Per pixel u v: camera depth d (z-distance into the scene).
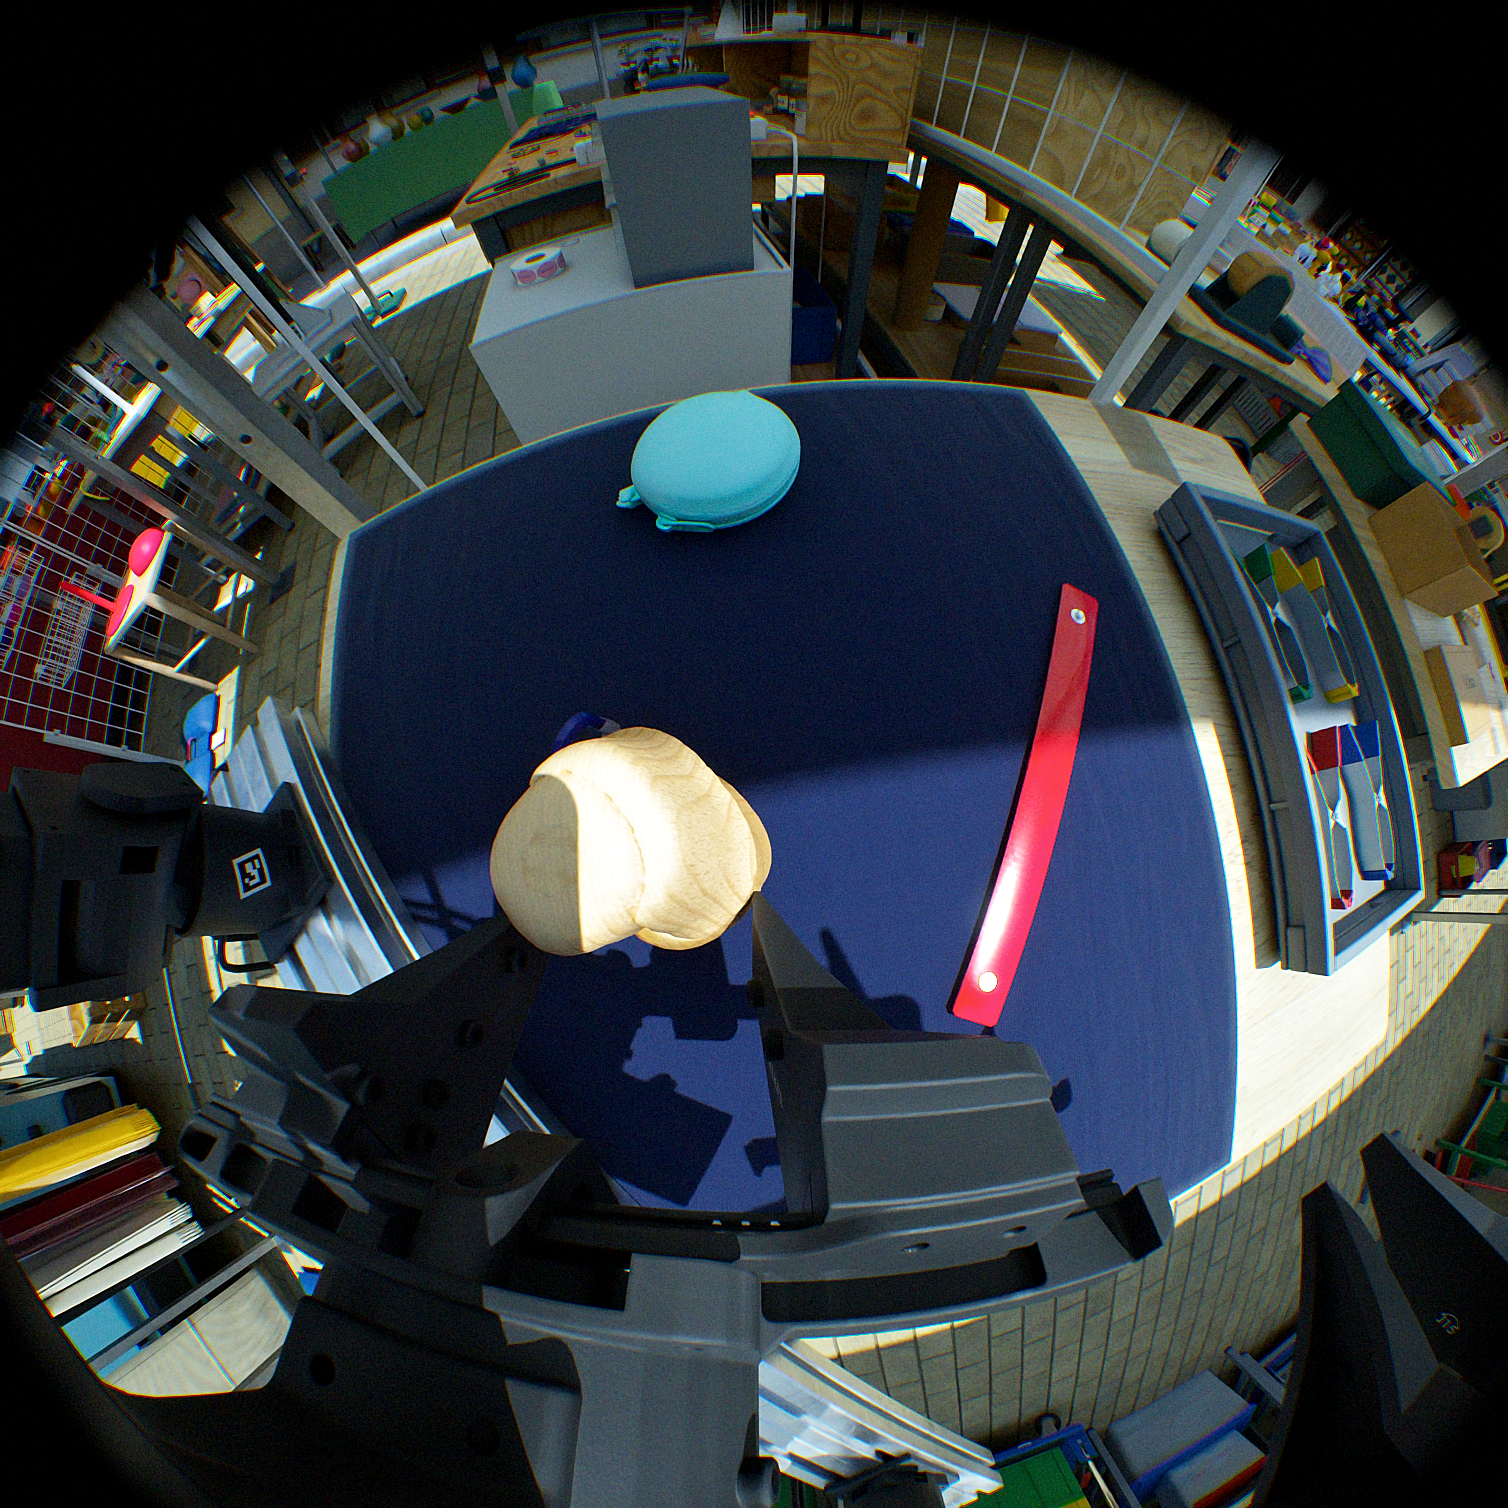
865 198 0.302
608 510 0.227
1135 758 0.226
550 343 0.321
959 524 0.228
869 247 0.408
